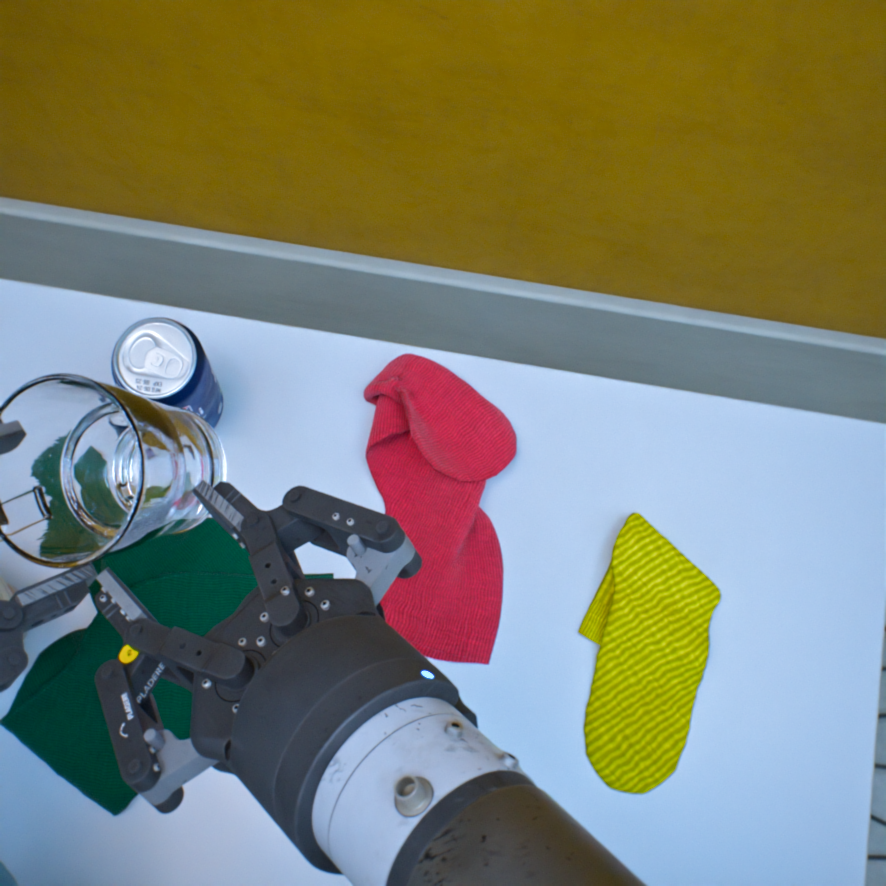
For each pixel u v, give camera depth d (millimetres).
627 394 993
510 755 435
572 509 972
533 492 974
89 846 909
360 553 528
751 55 905
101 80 1089
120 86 1094
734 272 1269
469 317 1464
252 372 986
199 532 953
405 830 415
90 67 1070
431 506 955
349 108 1069
